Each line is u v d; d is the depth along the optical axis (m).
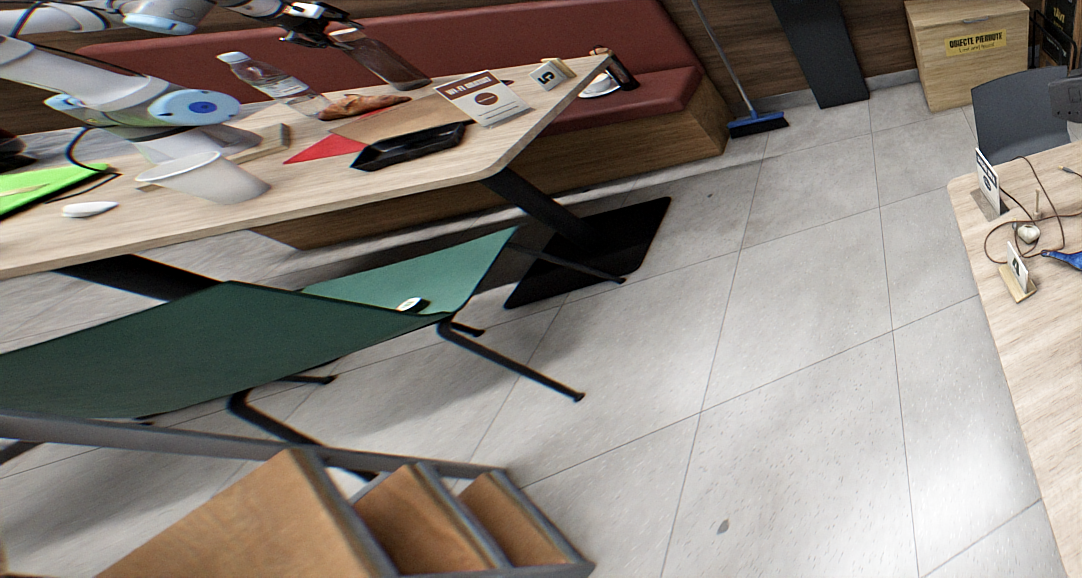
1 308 1.289
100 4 0.792
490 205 1.658
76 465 0.975
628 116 1.618
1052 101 0.580
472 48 1.524
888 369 1.179
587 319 1.288
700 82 1.925
